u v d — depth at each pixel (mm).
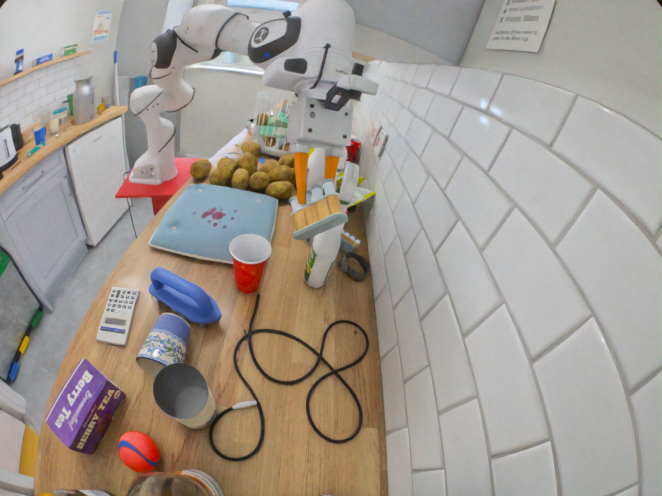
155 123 686
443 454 227
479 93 307
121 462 194
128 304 381
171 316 351
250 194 704
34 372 587
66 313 943
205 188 670
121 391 261
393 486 280
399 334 433
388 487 290
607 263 113
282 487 264
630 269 90
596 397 90
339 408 389
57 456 124
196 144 2351
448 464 209
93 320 331
